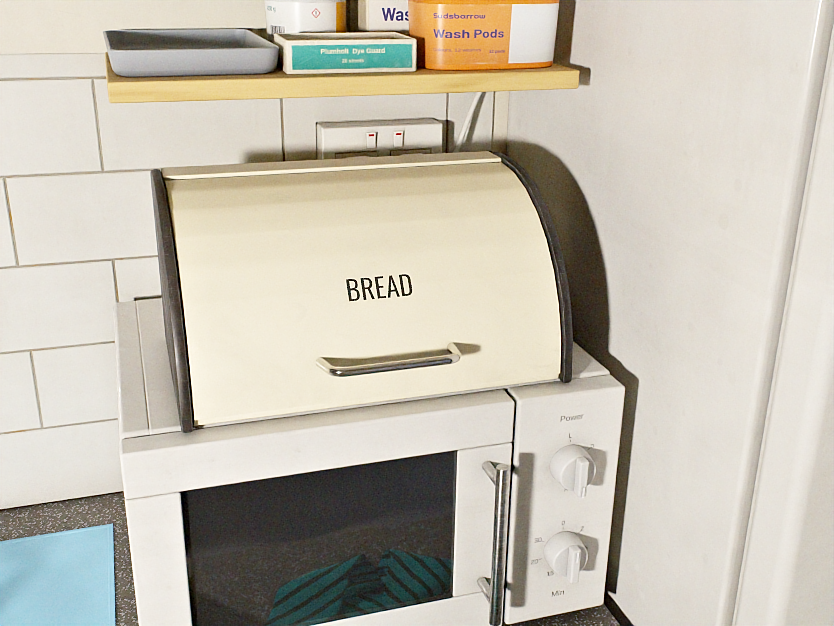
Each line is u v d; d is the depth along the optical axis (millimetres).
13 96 997
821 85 670
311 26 971
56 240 1062
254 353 794
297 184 883
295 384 809
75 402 1136
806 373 695
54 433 1142
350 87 866
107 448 1170
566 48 1008
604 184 957
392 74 881
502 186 919
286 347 802
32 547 1084
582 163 998
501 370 867
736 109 743
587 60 966
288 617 875
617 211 937
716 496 822
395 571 894
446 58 908
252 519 826
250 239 819
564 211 1050
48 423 1135
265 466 802
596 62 949
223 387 790
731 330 777
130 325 1006
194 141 1070
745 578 794
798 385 705
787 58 682
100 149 1044
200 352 781
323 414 828
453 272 851
